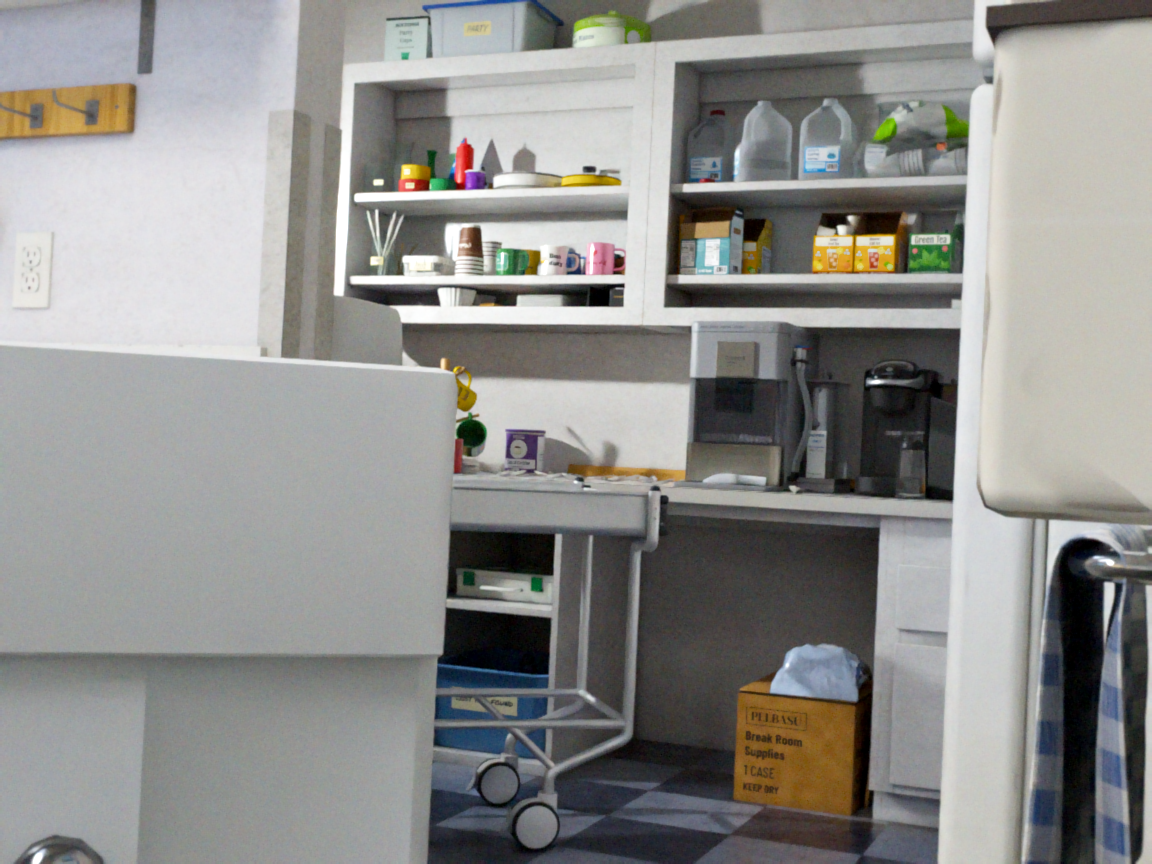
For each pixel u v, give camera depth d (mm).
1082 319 93
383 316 2319
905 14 4119
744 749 3634
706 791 3715
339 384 138
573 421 4479
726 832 3317
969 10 4049
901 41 3815
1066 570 745
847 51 3883
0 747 131
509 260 4289
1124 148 93
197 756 138
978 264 1150
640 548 3111
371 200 4464
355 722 142
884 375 3577
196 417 134
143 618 133
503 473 3905
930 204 4066
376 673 143
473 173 4351
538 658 4275
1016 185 95
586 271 4197
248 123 2007
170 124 2060
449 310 4318
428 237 4697
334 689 141
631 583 3165
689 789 3728
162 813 137
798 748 3579
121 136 2095
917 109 3823
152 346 2037
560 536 3794
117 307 2086
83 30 2130
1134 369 92
